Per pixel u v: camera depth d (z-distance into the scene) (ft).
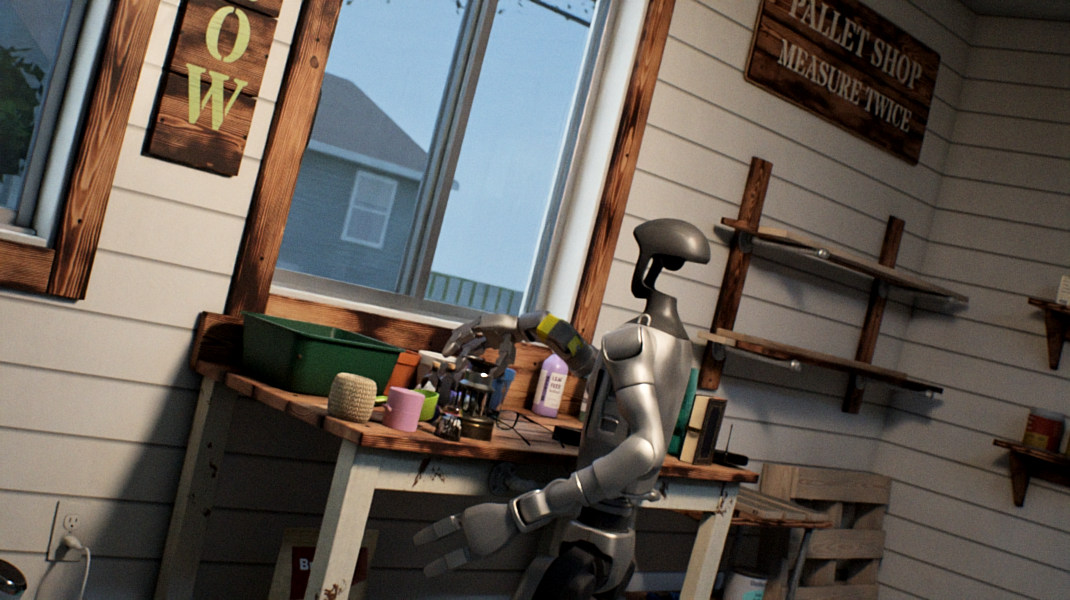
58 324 7.592
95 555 8.001
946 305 14.073
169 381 8.176
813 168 12.556
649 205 10.993
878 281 13.633
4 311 7.344
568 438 8.657
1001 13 14.145
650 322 7.566
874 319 13.697
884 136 13.253
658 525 11.844
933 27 13.721
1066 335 12.981
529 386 10.259
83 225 7.533
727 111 11.498
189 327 8.213
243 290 8.368
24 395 7.512
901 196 13.793
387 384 8.774
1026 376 13.277
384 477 7.282
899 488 14.079
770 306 12.442
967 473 13.550
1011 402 13.345
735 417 12.364
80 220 7.513
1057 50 13.603
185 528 8.148
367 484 7.184
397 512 9.666
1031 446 12.604
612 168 10.539
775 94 11.874
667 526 11.939
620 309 10.966
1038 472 12.934
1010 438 13.280
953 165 14.289
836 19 12.325
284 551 7.949
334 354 7.891
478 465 7.762
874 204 13.437
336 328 8.697
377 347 8.081
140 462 8.124
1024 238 13.553
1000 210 13.803
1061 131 13.437
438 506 9.938
